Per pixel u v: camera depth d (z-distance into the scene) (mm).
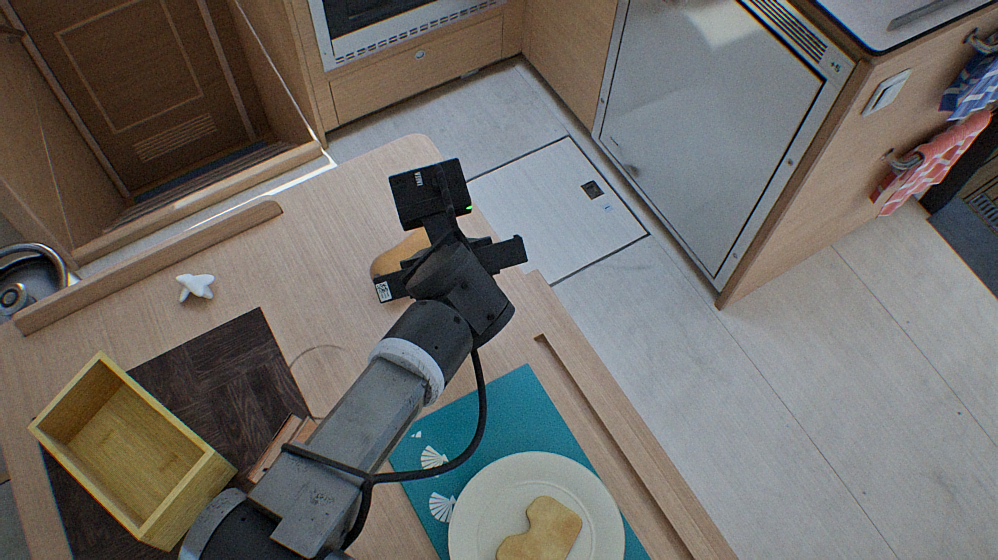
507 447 863
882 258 1900
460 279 545
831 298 1837
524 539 793
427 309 523
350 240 1006
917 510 1565
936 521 1552
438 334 509
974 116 1556
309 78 1798
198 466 758
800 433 1659
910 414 1681
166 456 838
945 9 1083
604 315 1804
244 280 973
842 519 1559
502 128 2091
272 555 393
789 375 1731
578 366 920
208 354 916
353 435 451
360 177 1059
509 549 788
